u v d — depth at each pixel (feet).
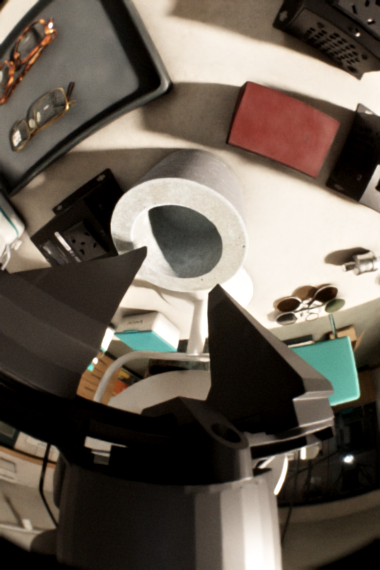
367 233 0.680
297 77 0.450
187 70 0.495
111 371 0.701
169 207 0.666
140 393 0.616
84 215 0.596
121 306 1.227
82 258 0.692
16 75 0.487
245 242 0.448
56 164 0.733
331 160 0.568
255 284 0.927
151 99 0.520
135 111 0.587
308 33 0.314
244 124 0.422
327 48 0.335
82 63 0.478
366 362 6.561
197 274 0.540
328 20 0.216
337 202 0.642
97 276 0.164
